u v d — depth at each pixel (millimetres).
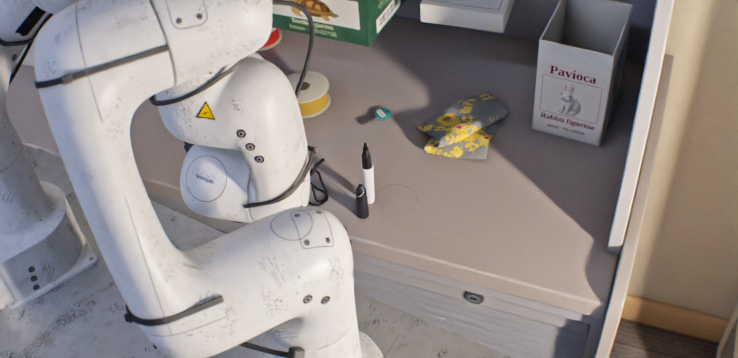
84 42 480
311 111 1183
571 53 1017
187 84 635
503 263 953
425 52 1291
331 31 1133
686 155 1356
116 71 490
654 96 799
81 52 479
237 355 837
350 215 1029
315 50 1316
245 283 557
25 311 895
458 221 1009
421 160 1098
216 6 511
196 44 512
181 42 506
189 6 504
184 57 513
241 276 558
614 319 888
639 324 1672
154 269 524
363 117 1176
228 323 554
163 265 530
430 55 1284
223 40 521
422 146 1120
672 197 1432
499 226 998
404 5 1359
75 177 507
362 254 1026
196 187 719
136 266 518
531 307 960
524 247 969
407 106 1189
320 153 1123
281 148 672
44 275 905
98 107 489
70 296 910
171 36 501
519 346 1052
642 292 1631
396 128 1153
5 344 860
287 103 665
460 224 1005
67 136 492
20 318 888
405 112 1179
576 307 918
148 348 849
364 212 1016
